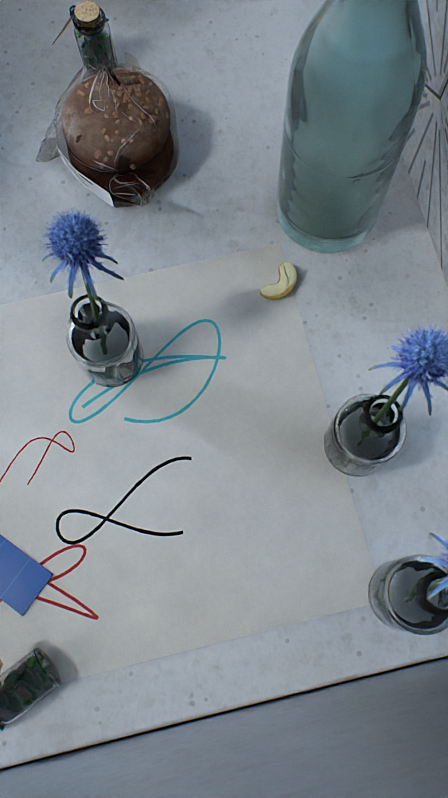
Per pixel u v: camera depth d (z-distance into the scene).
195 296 0.413
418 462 0.385
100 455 0.388
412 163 0.423
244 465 0.385
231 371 0.400
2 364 0.403
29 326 0.409
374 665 0.357
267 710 0.334
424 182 0.411
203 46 0.460
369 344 0.404
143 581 0.369
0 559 0.372
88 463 0.387
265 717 0.317
